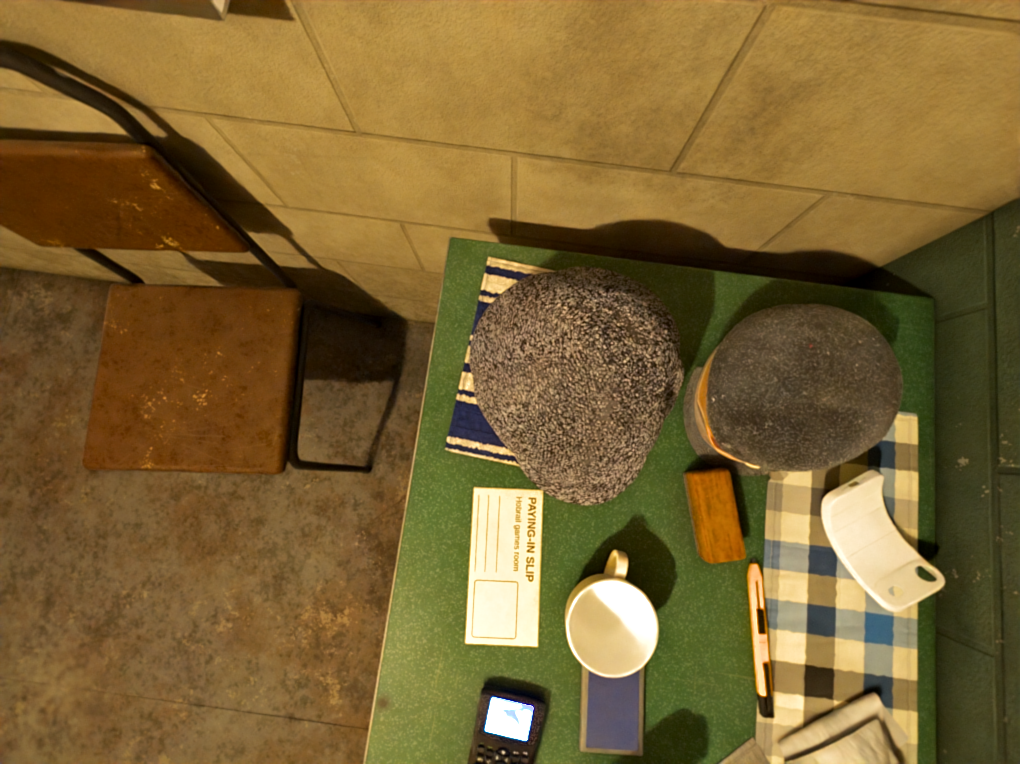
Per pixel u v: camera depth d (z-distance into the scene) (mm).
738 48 358
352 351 1317
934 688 500
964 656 478
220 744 1166
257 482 1262
